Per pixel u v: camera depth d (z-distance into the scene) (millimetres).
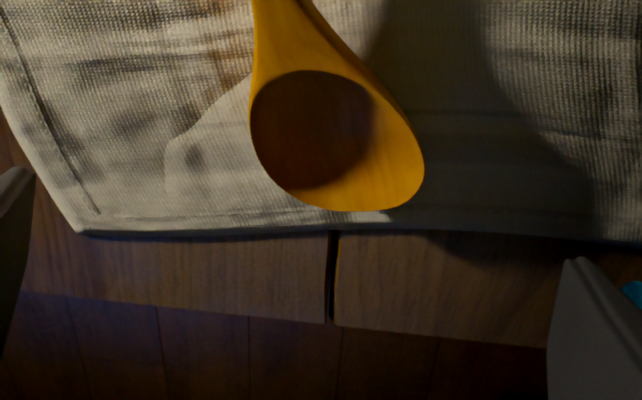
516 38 264
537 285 343
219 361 2155
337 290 364
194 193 333
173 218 345
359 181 305
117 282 383
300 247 348
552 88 275
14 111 314
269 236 346
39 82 304
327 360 2082
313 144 299
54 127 318
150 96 303
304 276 360
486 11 259
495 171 303
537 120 285
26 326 2174
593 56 264
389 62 277
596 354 103
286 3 247
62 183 339
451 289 352
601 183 299
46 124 318
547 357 118
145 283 380
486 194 310
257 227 341
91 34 287
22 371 2331
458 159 301
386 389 2131
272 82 270
